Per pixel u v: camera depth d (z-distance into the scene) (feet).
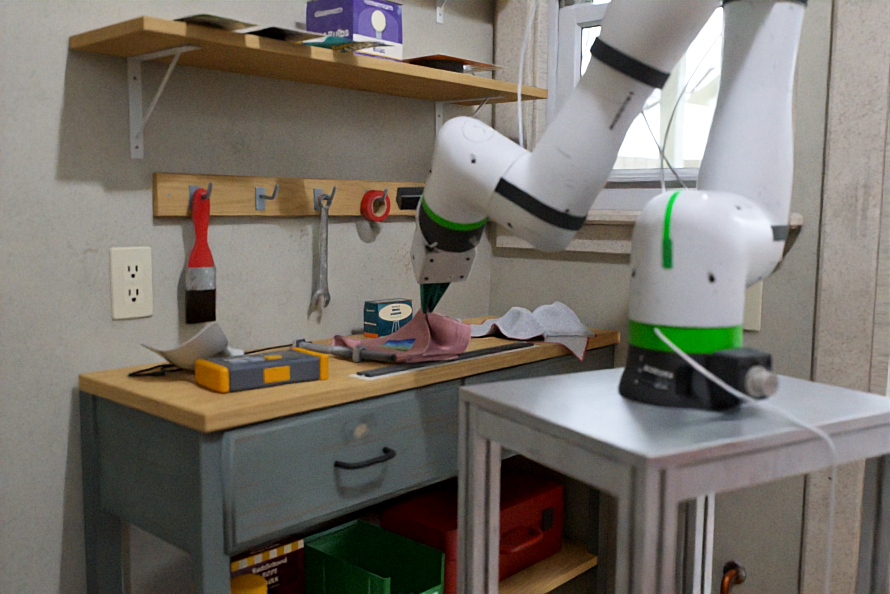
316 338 5.353
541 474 6.392
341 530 5.289
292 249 5.156
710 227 3.156
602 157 3.501
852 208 4.712
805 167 4.920
